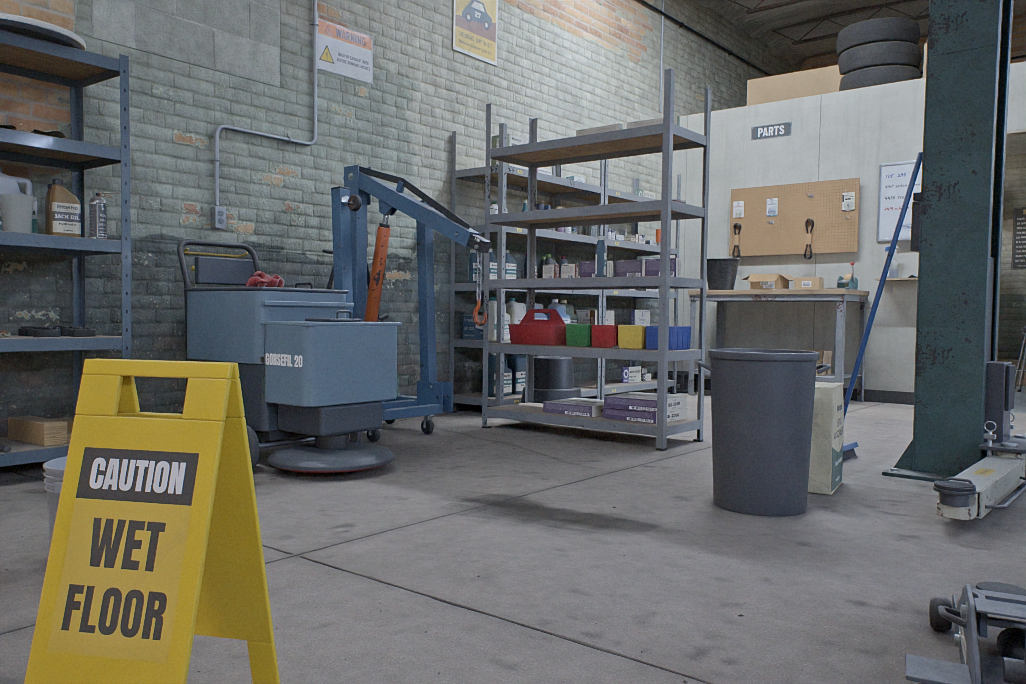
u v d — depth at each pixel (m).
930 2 3.653
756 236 7.439
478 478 3.470
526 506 2.977
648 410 4.383
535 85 6.401
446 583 2.125
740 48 9.199
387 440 4.462
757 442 2.881
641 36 7.581
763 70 9.610
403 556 2.354
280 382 3.424
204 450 1.281
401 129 5.342
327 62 4.870
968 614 1.473
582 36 6.864
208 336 3.763
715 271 7.140
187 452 1.287
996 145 3.762
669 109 4.186
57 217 3.410
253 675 1.478
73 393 3.822
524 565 2.284
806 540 2.591
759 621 1.899
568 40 6.716
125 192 3.530
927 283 3.673
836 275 7.070
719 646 1.751
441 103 5.615
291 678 1.573
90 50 3.851
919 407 3.702
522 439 4.559
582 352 4.540
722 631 1.834
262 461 3.802
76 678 1.250
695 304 7.195
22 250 3.639
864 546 2.538
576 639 1.774
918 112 6.663
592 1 6.967
